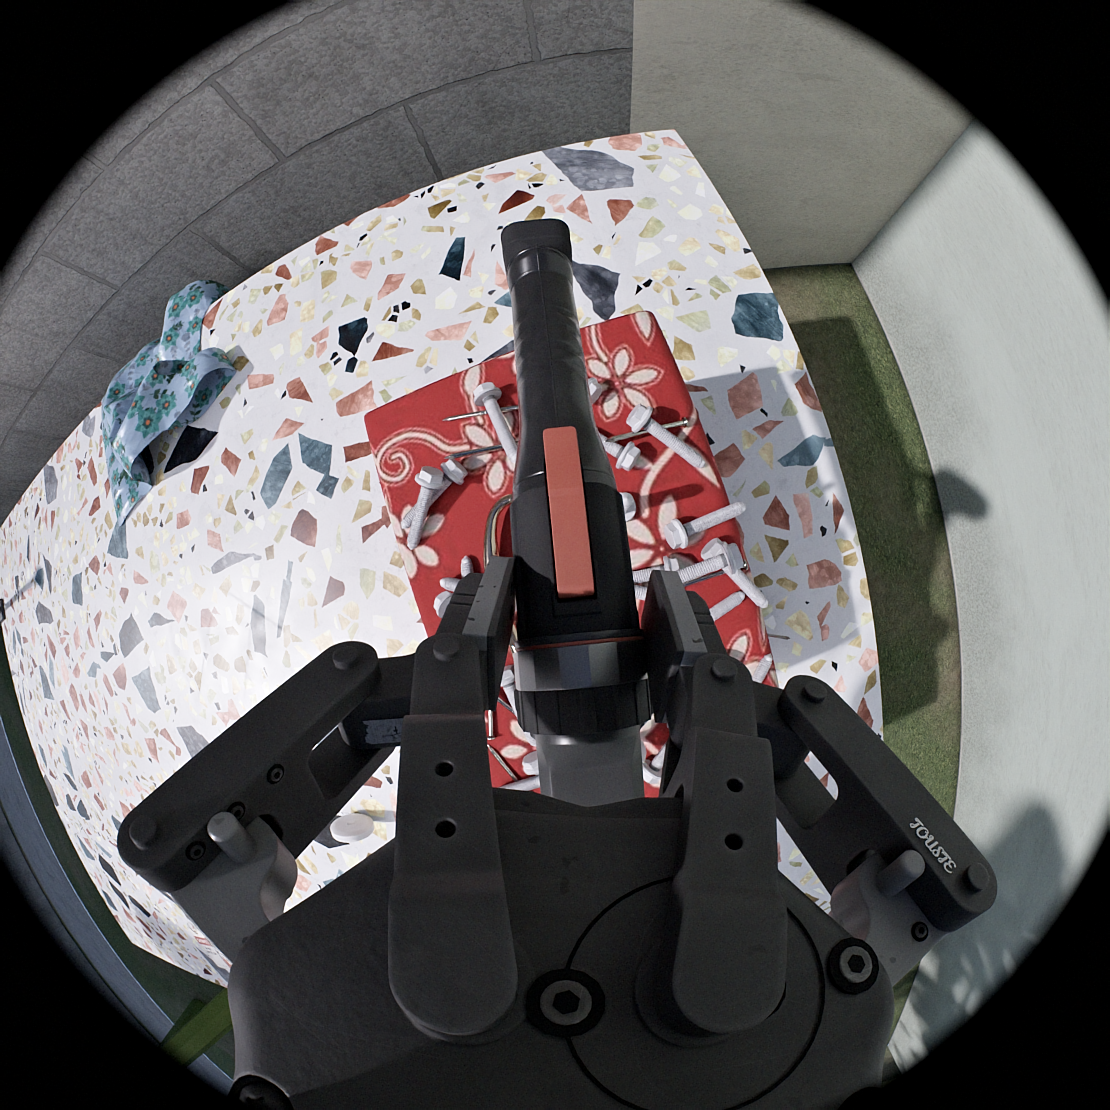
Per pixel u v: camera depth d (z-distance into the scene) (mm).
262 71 238
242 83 241
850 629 399
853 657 399
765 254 995
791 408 397
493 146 523
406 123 426
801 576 404
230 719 487
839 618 400
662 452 249
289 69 255
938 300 760
